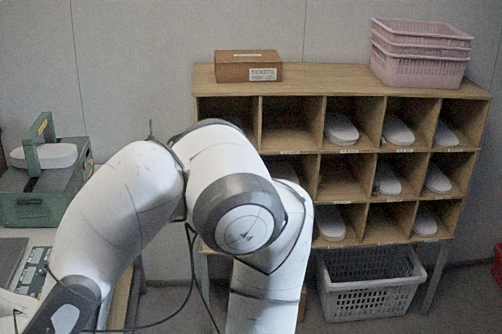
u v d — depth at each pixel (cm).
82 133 194.1
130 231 51.8
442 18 185.0
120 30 173.6
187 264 238.3
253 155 55.7
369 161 181.8
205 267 195.0
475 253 260.7
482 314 229.7
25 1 161.2
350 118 198.0
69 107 187.2
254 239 50.5
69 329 51.3
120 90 186.5
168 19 173.9
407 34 155.6
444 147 177.7
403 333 220.0
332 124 185.0
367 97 181.1
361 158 191.8
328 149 171.6
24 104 183.4
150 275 239.6
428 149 176.0
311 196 185.6
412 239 200.5
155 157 51.9
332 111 201.3
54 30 169.4
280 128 186.1
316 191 180.7
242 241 50.0
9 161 196.0
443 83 168.6
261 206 49.5
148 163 50.9
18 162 159.3
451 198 190.2
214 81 164.2
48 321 49.9
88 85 183.4
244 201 48.6
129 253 53.9
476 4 182.7
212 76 169.1
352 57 190.7
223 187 49.2
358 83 168.6
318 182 191.3
